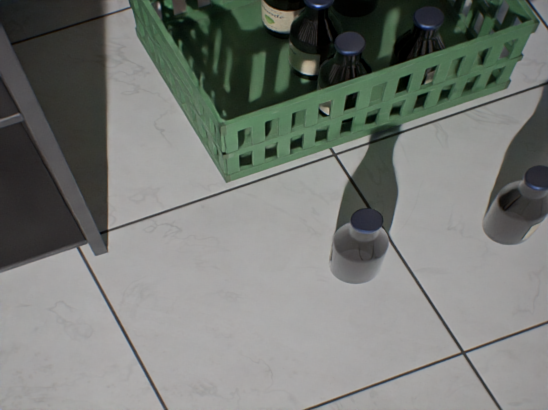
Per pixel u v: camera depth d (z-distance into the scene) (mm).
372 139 1559
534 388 1437
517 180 1538
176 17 1591
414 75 1416
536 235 1510
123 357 1448
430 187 1534
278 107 1356
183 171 1540
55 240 1424
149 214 1518
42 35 1614
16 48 1606
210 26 1614
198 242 1504
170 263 1494
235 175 1516
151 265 1492
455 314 1471
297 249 1501
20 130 1478
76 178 1536
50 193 1447
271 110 1354
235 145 1419
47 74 1592
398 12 1623
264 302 1475
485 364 1448
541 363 1448
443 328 1464
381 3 1628
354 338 1459
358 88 1387
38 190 1448
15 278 1485
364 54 1599
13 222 1433
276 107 1356
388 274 1490
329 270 1491
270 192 1530
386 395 1433
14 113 1047
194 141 1556
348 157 1549
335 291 1481
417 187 1534
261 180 1536
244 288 1482
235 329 1462
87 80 1589
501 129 1565
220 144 1417
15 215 1436
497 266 1494
